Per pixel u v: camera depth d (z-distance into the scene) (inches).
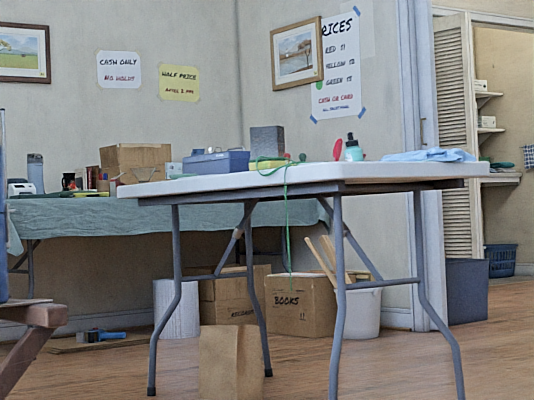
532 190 324.93
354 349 168.33
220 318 201.67
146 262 219.73
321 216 206.46
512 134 331.17
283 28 220.32
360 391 128.09
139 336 194.55
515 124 329.99
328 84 209.37
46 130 206.69
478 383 129.78
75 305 209.03
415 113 188.81
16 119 202.80
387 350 165.21
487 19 291.22
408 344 171.47
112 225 180.57
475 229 267.01
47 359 172.88
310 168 99.26
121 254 216.08
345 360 156.07
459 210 271.83
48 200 173.45
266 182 105.55
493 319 203.75
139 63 220.67
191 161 137.24
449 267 196.40
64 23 210.11
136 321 216.91
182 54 227.60
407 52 188.88
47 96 207.12
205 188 115.63
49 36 206.84
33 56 204.75
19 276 201.82
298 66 216.54
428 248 188.77
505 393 121.82
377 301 182.68
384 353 161.84
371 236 199.62
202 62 230.82
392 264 194.75
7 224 53.97
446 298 187.02
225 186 112.12
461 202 271.25
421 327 187.86
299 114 218.02
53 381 147.75
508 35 331.27
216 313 201.19
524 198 327.76
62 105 209.10
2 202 52.44
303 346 175.30
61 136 208.68
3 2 202.07
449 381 132.38
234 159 130.52
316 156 213.51
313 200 209.70
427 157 106.98
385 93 195.03
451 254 274.13
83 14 212.88
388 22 193.71
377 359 155.54
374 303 182.07
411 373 140.48
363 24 199.76
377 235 198.13
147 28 222.30
